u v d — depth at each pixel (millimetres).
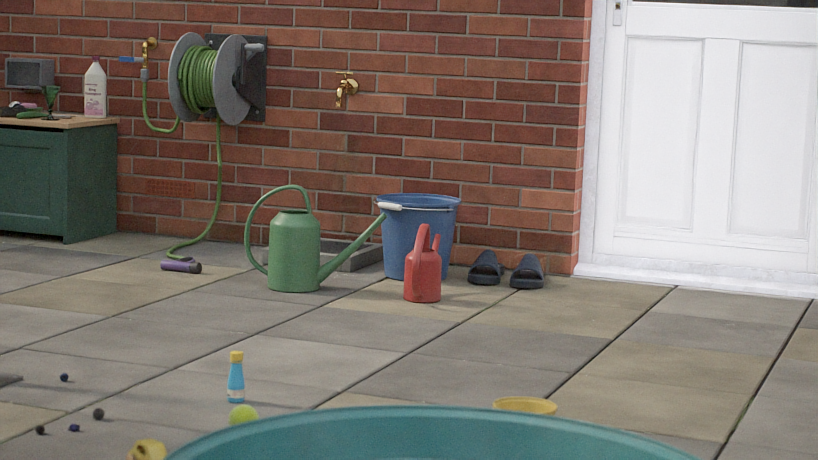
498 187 5407
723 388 3835
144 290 4807
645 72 5299
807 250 5175
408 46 5458
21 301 4564
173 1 5772
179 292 4800
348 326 4393
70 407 3427
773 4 8361
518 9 5298
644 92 5309
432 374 3862
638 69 5306
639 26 5279
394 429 2771
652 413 3568
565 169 5318
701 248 5301
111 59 5894
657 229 5348
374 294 4886
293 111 5649
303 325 4383
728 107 5207
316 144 5634
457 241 5493
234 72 5605
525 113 5343
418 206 5054
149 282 4944
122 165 5935
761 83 5165
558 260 5364
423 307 4712
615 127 5354
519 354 4120
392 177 5550
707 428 3457
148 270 5163
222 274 5138
